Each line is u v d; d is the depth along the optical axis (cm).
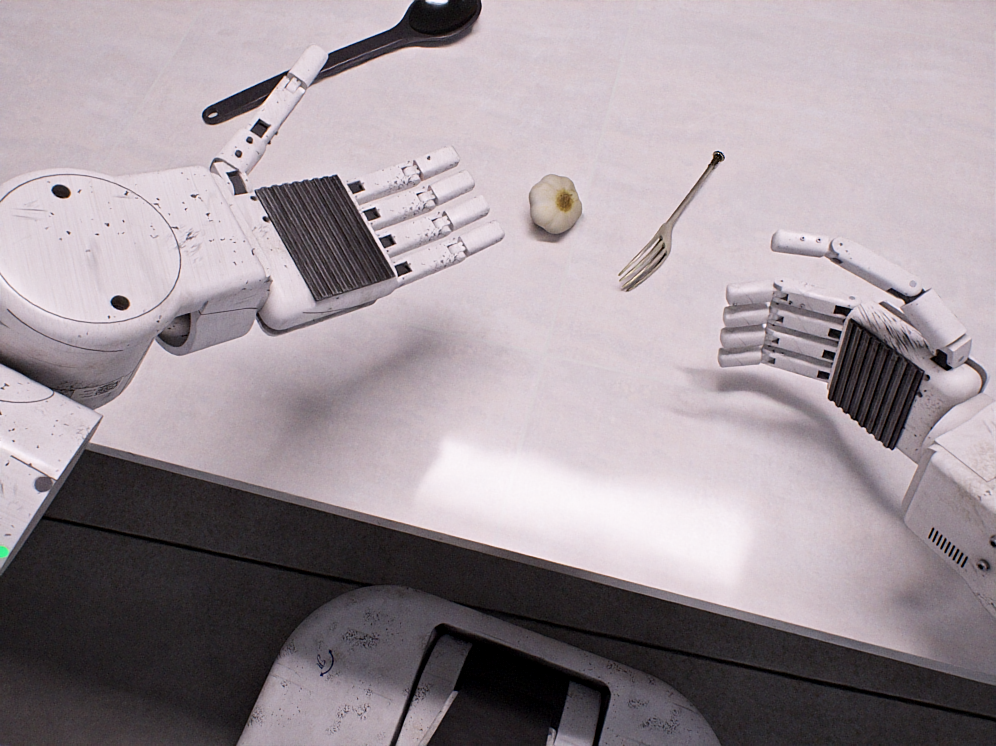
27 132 72.4
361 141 71.1
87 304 30.0
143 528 127.8
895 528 53.9
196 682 116.9
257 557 125.3
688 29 76.9
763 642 117.9
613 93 73.2
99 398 36.5
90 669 118.0
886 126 70.7
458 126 71.7
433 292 63.5
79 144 71.6
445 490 55.8
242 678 117.0
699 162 69.2
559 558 53.4
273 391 59.7
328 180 45.2
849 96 72.4
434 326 62.0
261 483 56.3
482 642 89.4
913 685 114.7
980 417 42.0
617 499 55.3
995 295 62.3
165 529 127.7
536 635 84.0
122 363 34.0
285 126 72.1
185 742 113.2
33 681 117.4
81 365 32.3
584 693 83.4
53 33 78.5
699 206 67.0
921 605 51.6
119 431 58.4
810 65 74.4
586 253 65.0
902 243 64.8
